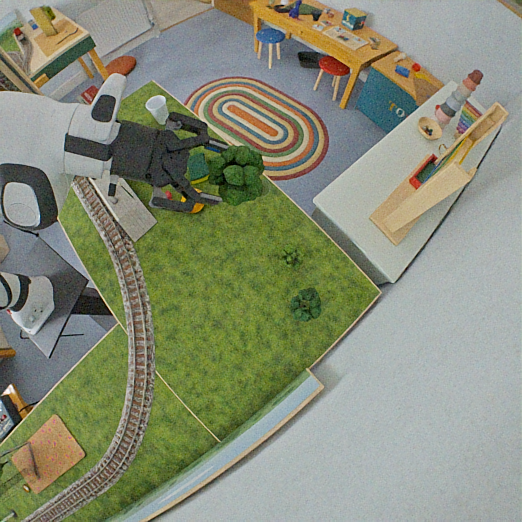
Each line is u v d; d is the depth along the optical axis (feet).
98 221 2.276
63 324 2.297
